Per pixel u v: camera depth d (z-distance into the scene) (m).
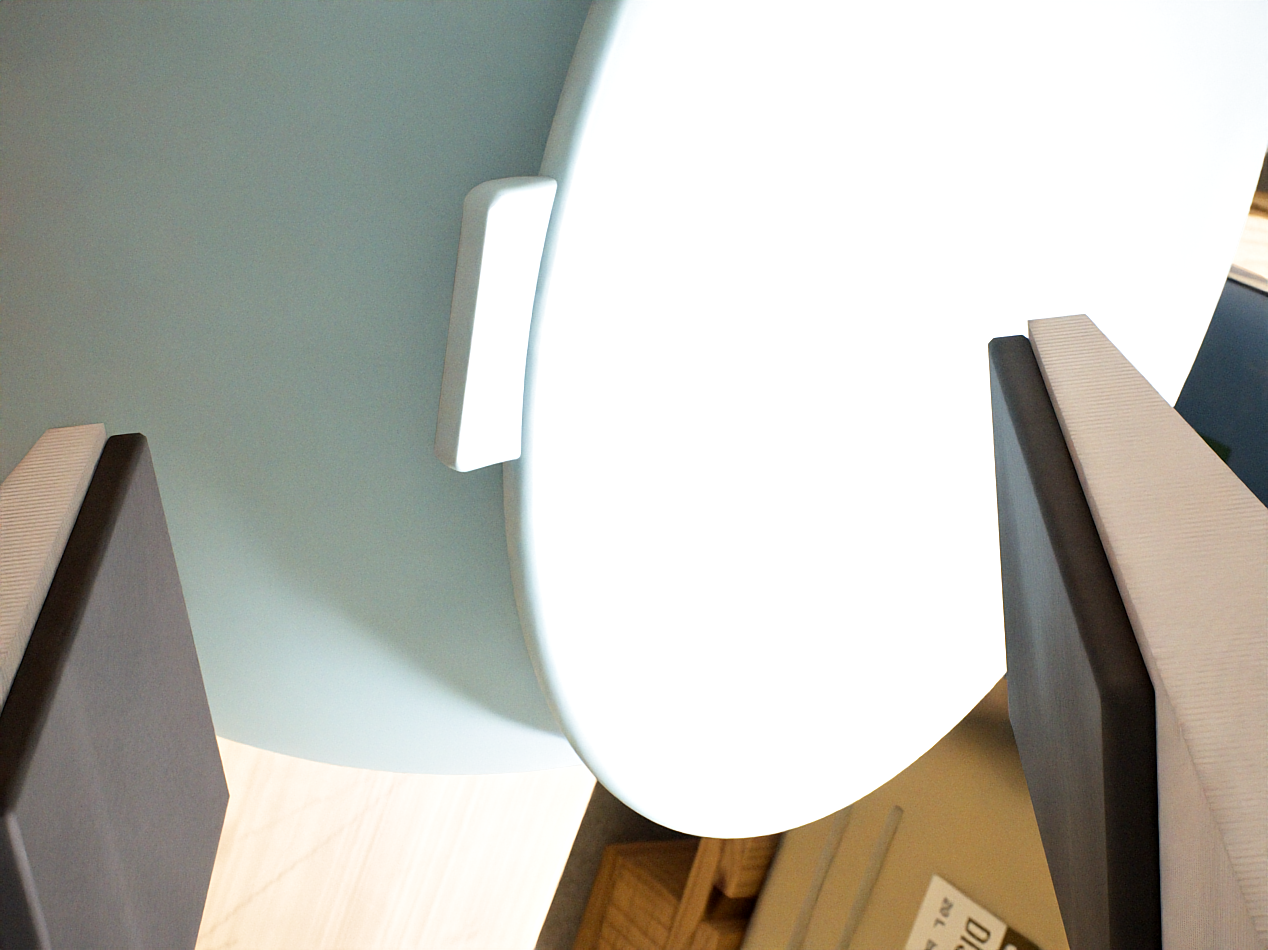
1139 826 0.096
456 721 0.178
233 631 0.170
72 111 0.151
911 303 0.183
